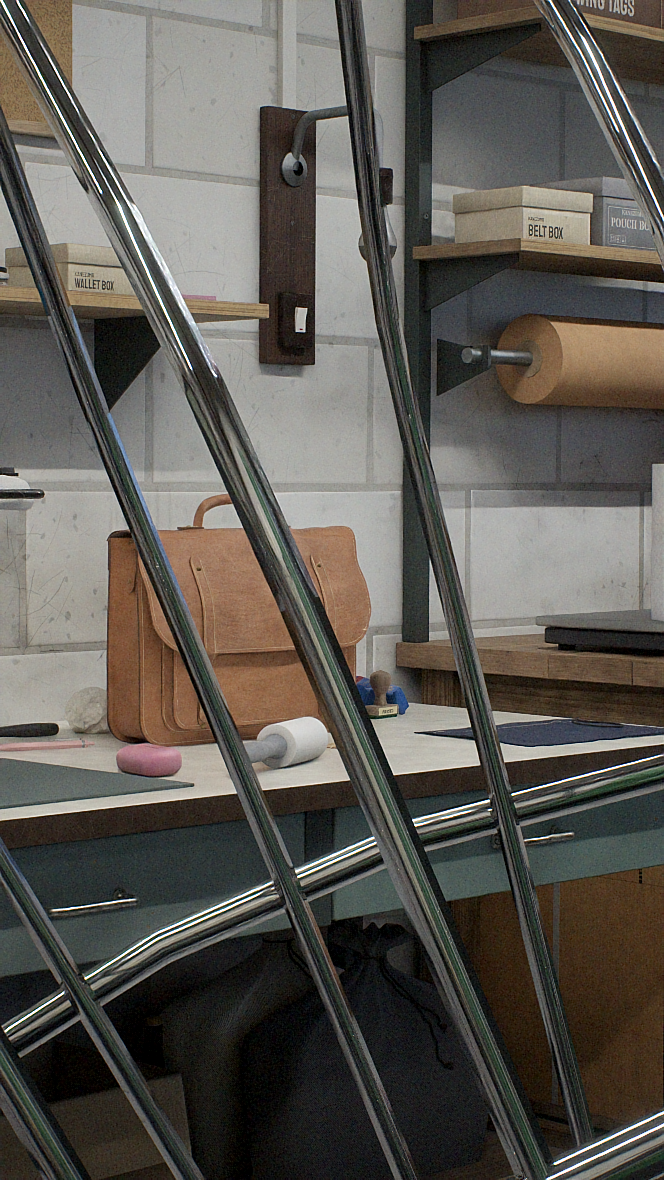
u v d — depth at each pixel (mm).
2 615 3359
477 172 3989
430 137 3859
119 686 3117
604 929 3745
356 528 3827
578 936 3783
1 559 3355
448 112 3937
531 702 3757
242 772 179
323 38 3742
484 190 3797
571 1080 186
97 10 3438
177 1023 3342
